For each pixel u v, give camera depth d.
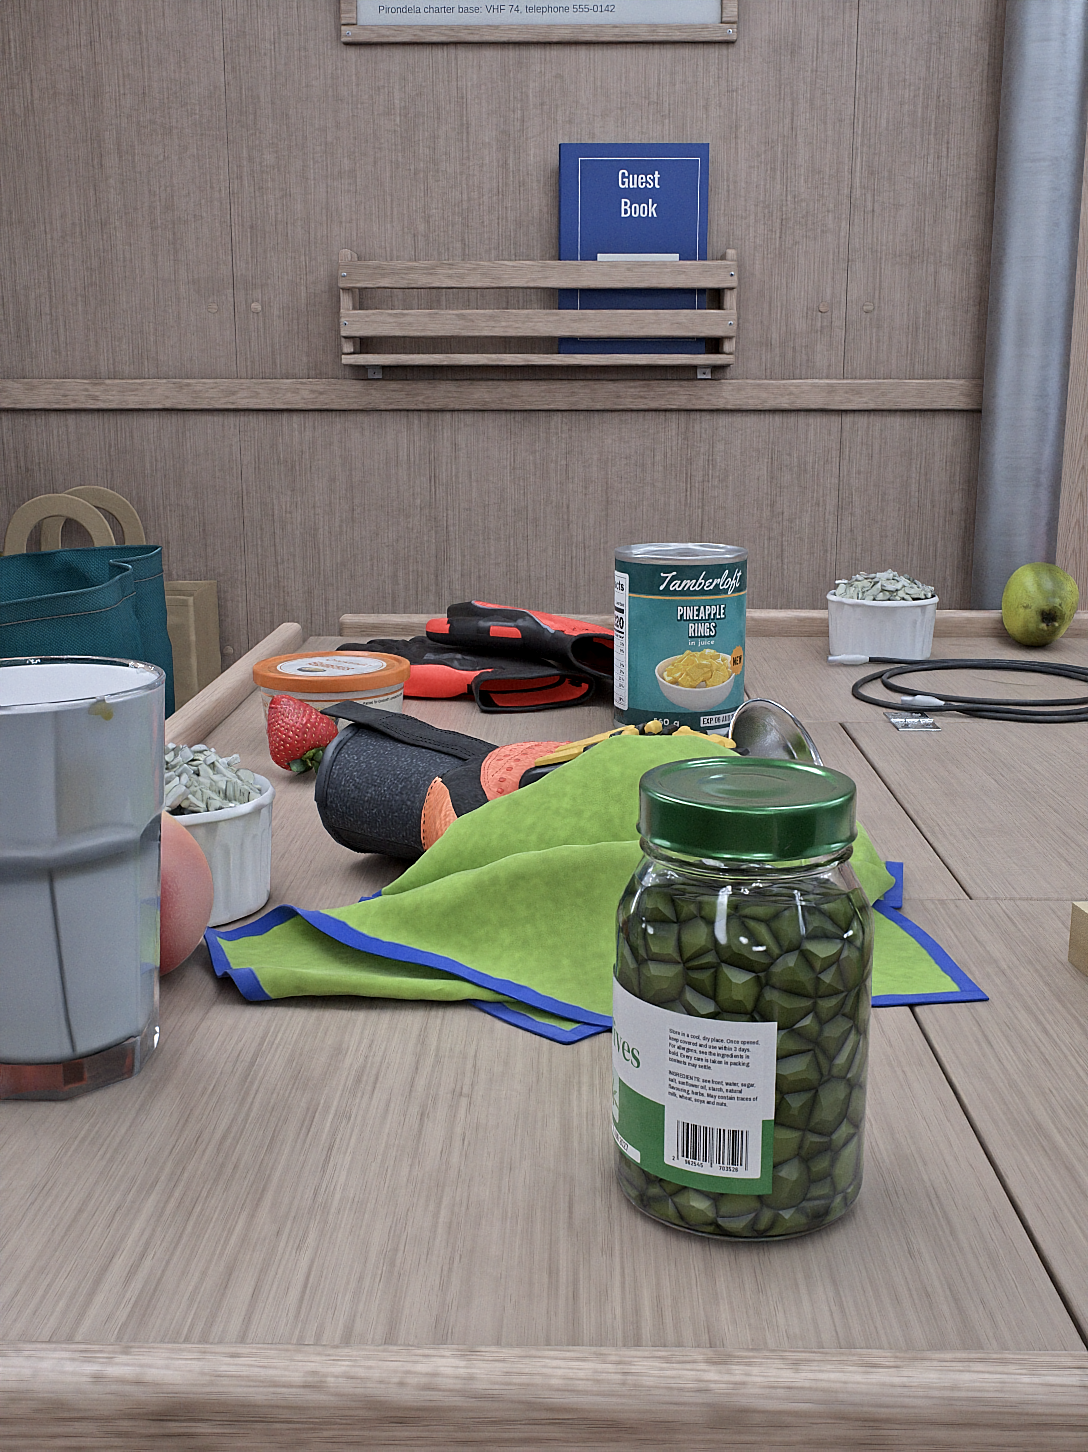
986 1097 0.497
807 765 0.433
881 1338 0.373
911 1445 0.327
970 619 1.373
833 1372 0.331
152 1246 0.413
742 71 1.736
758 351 1.802
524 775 0.643
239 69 1.748
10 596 1.425
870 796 0.853
